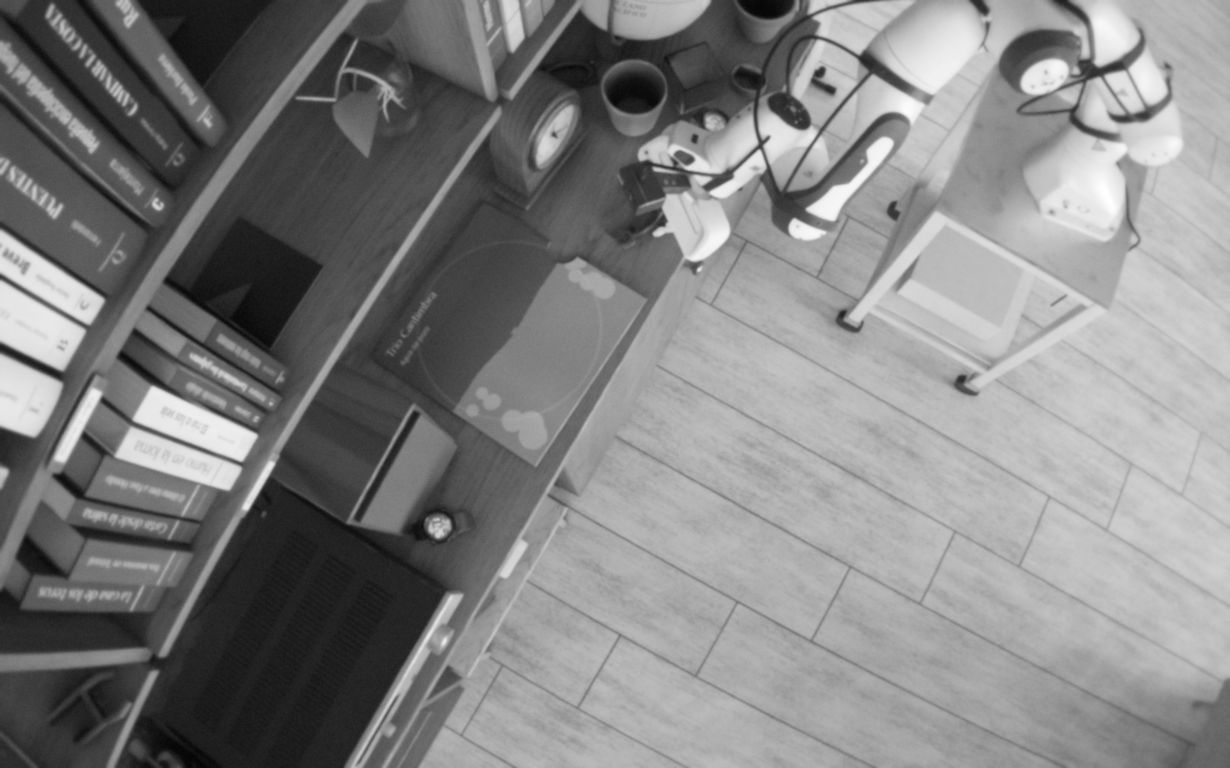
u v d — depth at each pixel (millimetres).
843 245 2226
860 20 2402
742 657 1977
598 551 2036
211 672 1126
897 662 1970
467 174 1418
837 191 1155
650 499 2067
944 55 997
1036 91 985
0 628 532
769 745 1924
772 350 2156
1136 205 1460
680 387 2133
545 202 1405
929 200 2020
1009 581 2015
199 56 531
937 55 999
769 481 2078
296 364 805
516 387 1326
